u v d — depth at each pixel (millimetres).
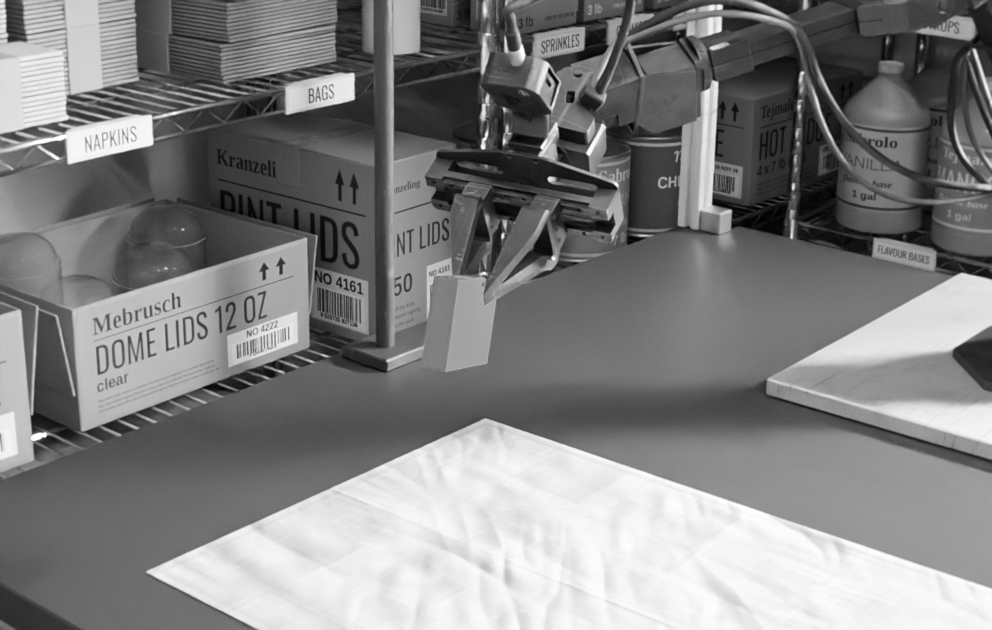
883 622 1116
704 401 1491
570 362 1579
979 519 1267
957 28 2649
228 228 2361
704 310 1725
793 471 1350
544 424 1438
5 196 2397
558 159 1258
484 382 1528
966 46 1426
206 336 2155
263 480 1323
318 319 2381
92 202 2522
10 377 1891
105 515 1259
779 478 1337
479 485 1318
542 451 1382
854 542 1231
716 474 1344
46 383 2039
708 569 1189
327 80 2089
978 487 1322
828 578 1176
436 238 2367
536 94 1177
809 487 1322
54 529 1234
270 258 2216
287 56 2128
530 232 1192
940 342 1593
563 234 1233
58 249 2304
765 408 1476
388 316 1566
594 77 1261
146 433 1407
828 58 3394
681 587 1163
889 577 1177
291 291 2261
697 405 1482
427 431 1421
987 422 1406
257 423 1431
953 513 1277
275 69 2115
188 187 2664
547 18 2450
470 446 1390
